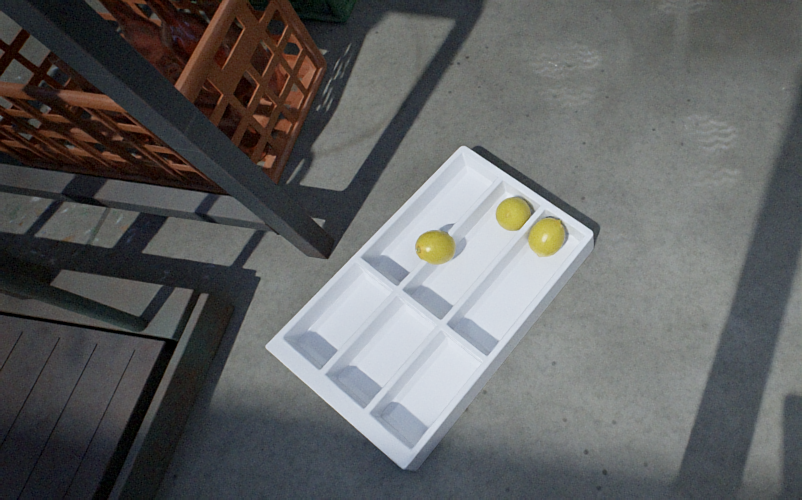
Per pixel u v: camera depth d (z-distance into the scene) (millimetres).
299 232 867
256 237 985
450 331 860
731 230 989
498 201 998
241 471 832
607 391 877
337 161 1047
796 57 1146
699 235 985
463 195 1011
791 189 1022
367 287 940
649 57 1146
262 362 897
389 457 789
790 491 819
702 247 976
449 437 850
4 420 762
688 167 1041
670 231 988
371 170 1039
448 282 944
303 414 864
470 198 1008
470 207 947
